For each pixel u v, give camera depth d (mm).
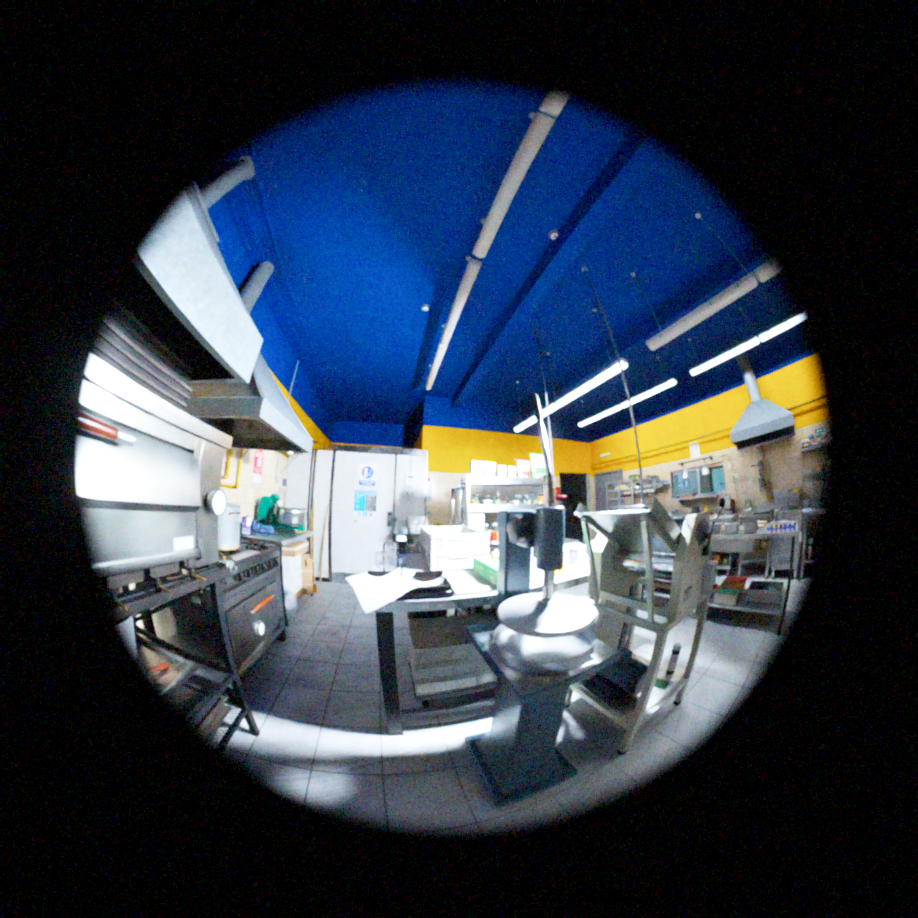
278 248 1450
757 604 772
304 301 2257
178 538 443
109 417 188
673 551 735
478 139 752
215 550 653
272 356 2539
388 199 1243
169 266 215
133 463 275
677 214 856
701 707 421
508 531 865
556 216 1338
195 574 468
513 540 822
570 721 770
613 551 1112
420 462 4049
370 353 3530
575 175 912
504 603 794
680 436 3466
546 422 5856
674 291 1718
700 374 2921
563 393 4340
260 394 1056
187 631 607
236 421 1744
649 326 2296
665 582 949
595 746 530
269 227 1180
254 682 823
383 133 661
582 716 784
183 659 390
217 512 660
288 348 2969
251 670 847
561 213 1297
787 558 939
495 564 1263
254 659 927
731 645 722
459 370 4118
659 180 650
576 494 8175
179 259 236
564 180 983
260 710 620
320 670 1208
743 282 634
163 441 426
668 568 750
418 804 317
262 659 1093
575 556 1452
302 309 2380
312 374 3946
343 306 2470
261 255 1437
